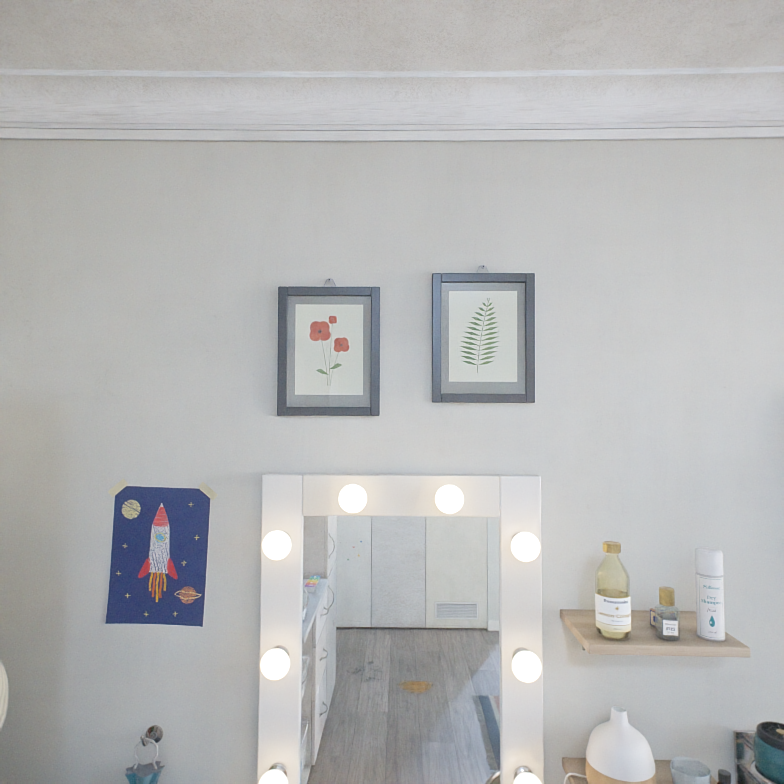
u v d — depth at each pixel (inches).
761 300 52.29
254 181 53.19
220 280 52.92
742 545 51.59
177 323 52.84
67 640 52.00
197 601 51.88
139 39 46.08
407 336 52.55
